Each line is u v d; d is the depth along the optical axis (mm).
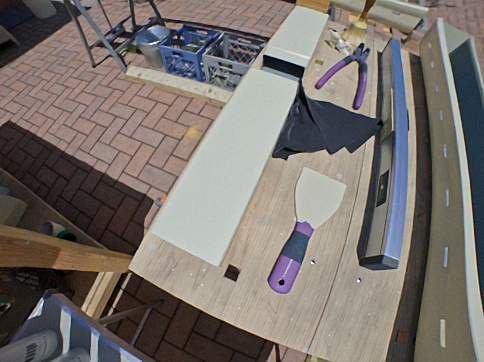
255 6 2095
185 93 1466
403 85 366
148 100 1469
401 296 267
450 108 312
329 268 289
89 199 1167
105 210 1141
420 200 329
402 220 255
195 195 279
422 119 408
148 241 303
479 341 171
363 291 273
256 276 286
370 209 323
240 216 270
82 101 1496
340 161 358
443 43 398
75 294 762
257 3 2136
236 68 1257
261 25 1899
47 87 1599
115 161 1268
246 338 898
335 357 238
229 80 1521
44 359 303
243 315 265
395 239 245
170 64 1533
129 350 324
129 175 1233
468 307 183
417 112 417
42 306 338
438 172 307
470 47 437
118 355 313
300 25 456
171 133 1348
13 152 1312
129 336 884
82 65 1701
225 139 314
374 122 374
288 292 267
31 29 2069
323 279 283
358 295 272
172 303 960
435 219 280
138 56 1703
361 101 394
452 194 259
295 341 250
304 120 372
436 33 428
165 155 1283
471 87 395
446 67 358
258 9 2062
